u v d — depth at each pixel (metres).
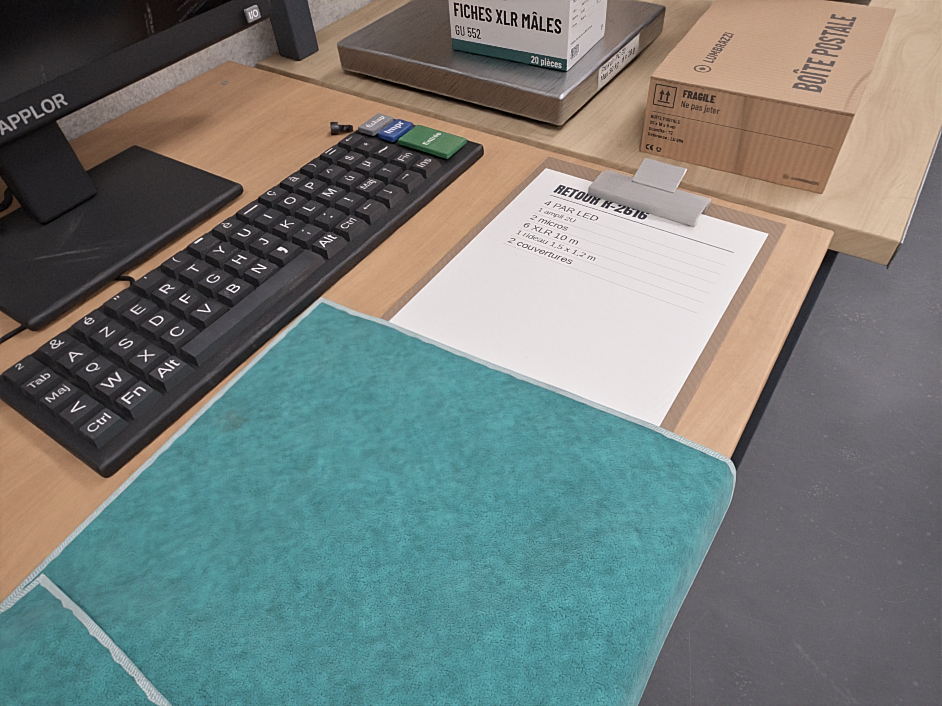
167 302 0.486
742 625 1.181
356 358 0.453
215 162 0.657
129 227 0.561
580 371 0.436
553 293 0.490
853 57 0.606
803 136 0.570
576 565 0.335
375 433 0.412
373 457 0.400
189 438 0.418
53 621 0.330
